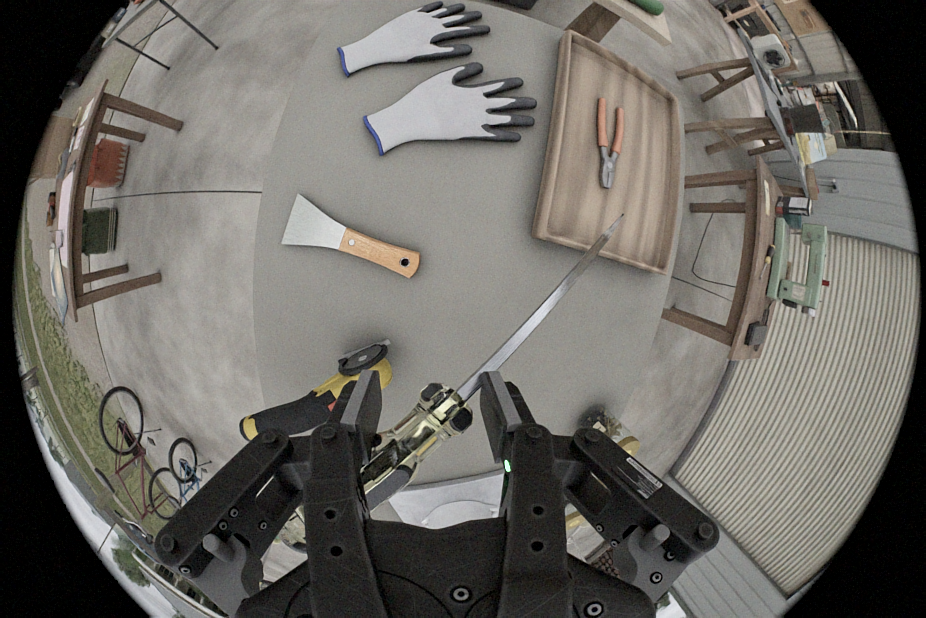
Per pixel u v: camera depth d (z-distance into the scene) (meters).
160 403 0.943
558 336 0.410
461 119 0.290
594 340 0.425
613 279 0.405
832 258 0.616
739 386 1.610
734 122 0.752
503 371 0.407
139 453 0.655
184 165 0.724
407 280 0.350
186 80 0.535
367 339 0.359
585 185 0.355
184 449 1.054
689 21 0.877
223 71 0.623
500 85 0.289
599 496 0.061
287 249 0.311
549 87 0.314
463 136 0.302
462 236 0.349
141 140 0.516
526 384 0.421
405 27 0.236
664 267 0.381
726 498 1.180
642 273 0.414
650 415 1.641
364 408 0.079
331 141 0.288
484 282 0.369
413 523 0.458
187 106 0.612
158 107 0.507
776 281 0.569
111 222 0.535
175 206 0.766
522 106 0.304
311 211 0.298
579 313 0.407
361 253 0.316
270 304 0.322
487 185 0.338
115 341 0.735
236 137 0.782
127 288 0.541
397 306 0.356
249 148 0.818
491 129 0.306
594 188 0.358
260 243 0.300
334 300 0.339
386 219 0.327
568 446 0.070
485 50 0.284
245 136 0.795
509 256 0.366
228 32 0.512
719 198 1.317
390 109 0.279
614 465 0.055
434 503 0.445
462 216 0.343
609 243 0.383
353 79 0.267
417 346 0.374
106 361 0.701
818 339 0.757
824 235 0.303
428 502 0.442
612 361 0.446
